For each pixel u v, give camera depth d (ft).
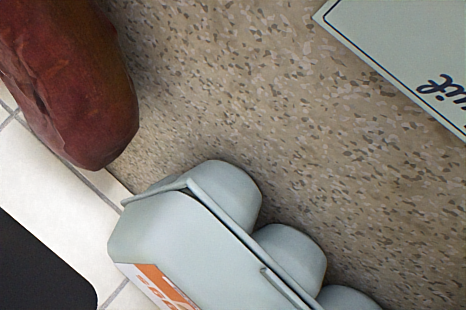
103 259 1.371
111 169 1.385
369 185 0.715
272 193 0.907
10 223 0.270
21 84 0.793
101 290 1.361
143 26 0.793
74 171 1.385
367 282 0.919
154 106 0.959
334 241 0.889
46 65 0.766
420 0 0.469
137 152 1.177
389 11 0.497
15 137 1.369
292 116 0.714
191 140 0.961
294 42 0.612
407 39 0.506
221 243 0.850
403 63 0.529
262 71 0.687
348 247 0.873
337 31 0.553
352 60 0.575
